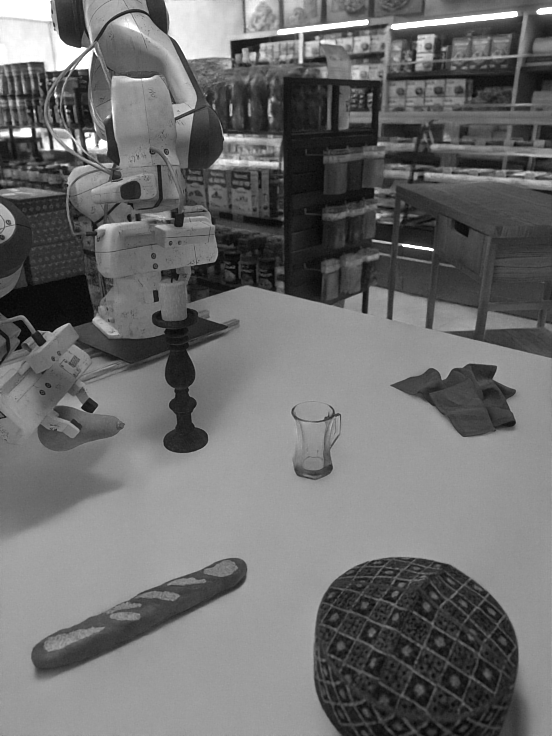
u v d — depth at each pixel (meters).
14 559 0.749
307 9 6.403
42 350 0.741
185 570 0.728
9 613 0.669
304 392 1.177
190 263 0.916
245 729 0.541
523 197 2.267
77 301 2.294
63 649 0.596
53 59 9.814
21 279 2.137
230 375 1.255
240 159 5.429
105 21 0.957
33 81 3.656
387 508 0.836
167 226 0.818
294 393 1.174
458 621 0.531
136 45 0.966
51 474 0.922
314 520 0.813
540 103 4.829
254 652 0.617
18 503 0.855
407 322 3.897
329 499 0.856
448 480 0.896
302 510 0.834
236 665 0.603
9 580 0.715
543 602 0.675
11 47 9.287
